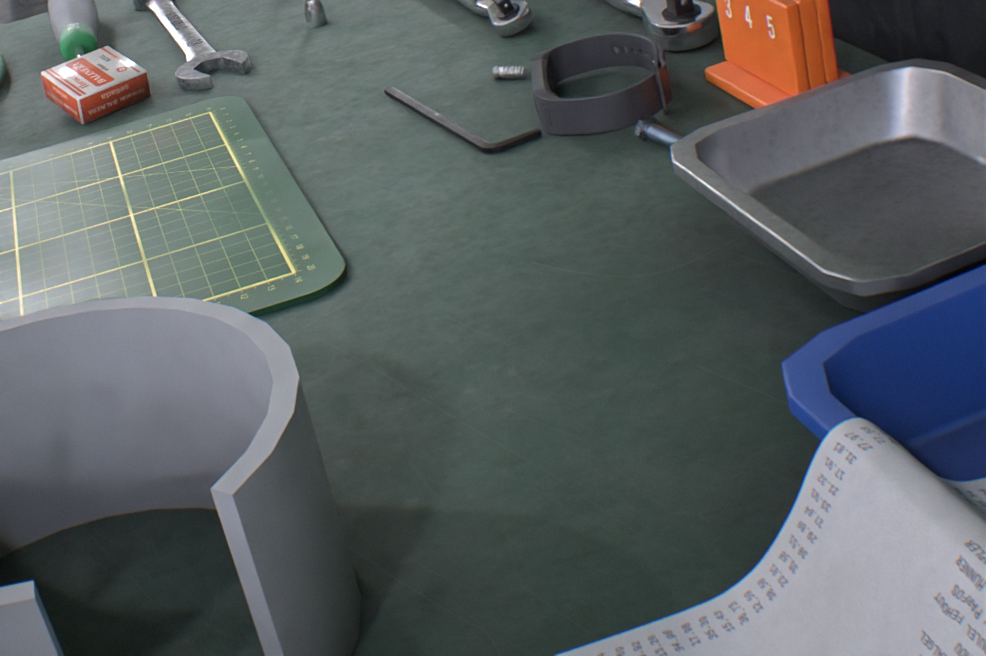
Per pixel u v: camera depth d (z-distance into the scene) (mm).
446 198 565
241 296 522
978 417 342
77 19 887
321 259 535
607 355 428
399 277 512
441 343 461
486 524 365
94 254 590
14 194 679
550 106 590
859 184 469
